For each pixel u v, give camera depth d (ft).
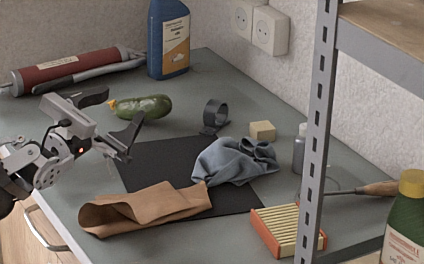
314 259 4.186
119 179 5.383
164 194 5.101
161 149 5.704
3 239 6.862
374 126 5.570
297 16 6.055
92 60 6.543
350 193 5.204
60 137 4.356
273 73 6.476
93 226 4.911
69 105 4.321
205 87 6.557
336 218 5.074
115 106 6.043
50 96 4.324
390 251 3.882
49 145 4.412
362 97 5.616
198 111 6.212
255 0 6.398
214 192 5.268
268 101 6.383
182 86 6.561
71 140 4.372
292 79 6.274
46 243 5.319
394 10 3.536
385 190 5.226
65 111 4.263
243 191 5.287
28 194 4.364
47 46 7.271
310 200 3.896
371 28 3.349
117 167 5.489
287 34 6.169
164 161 5.571
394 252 3.861
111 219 4.955
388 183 5.244
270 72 6.508
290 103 6.362
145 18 7.625
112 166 5.516
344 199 5.255
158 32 6.452
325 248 4.781
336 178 5.466
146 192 5.128
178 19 6.500
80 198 5.181
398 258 3.848
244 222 5.015
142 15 7.598
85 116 4.288
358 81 5.617
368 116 5.602
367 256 4.347
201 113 6.186
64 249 5.292
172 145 5.755
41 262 6.005
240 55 6.832
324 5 3.509
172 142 5.790
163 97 5.811
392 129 5.419
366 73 5.529
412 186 3.715
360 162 5.648
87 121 4.250
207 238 4.866
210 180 5.251
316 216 3.886
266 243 4.810
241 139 5.497
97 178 5.385
